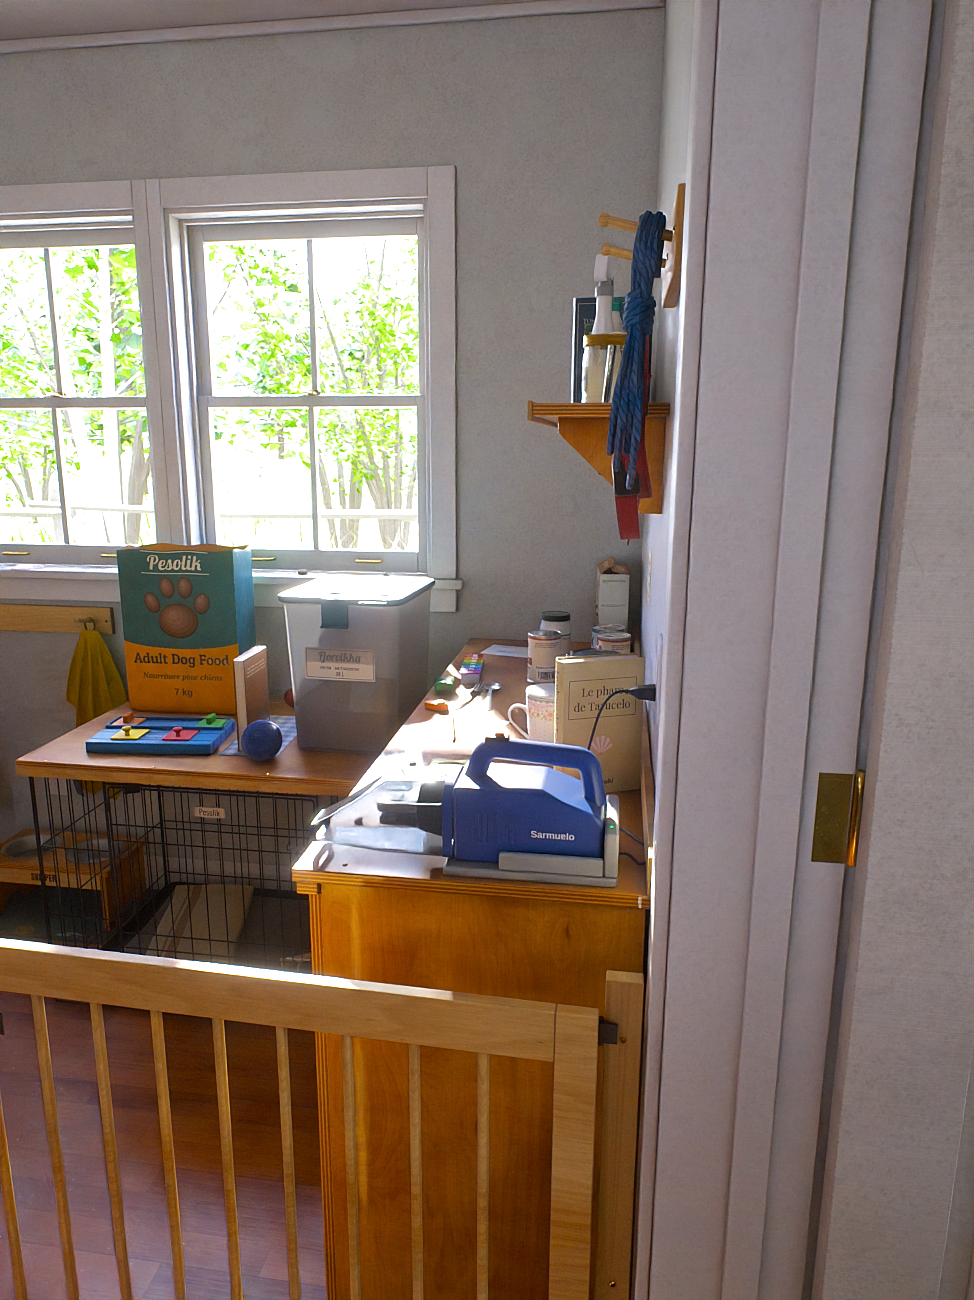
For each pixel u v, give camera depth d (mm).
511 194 2208
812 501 770
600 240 2200
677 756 866
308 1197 1653
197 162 2308
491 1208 1205
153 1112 1863
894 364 748
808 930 868
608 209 2182
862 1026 838
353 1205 1047
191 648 2376
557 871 1083
